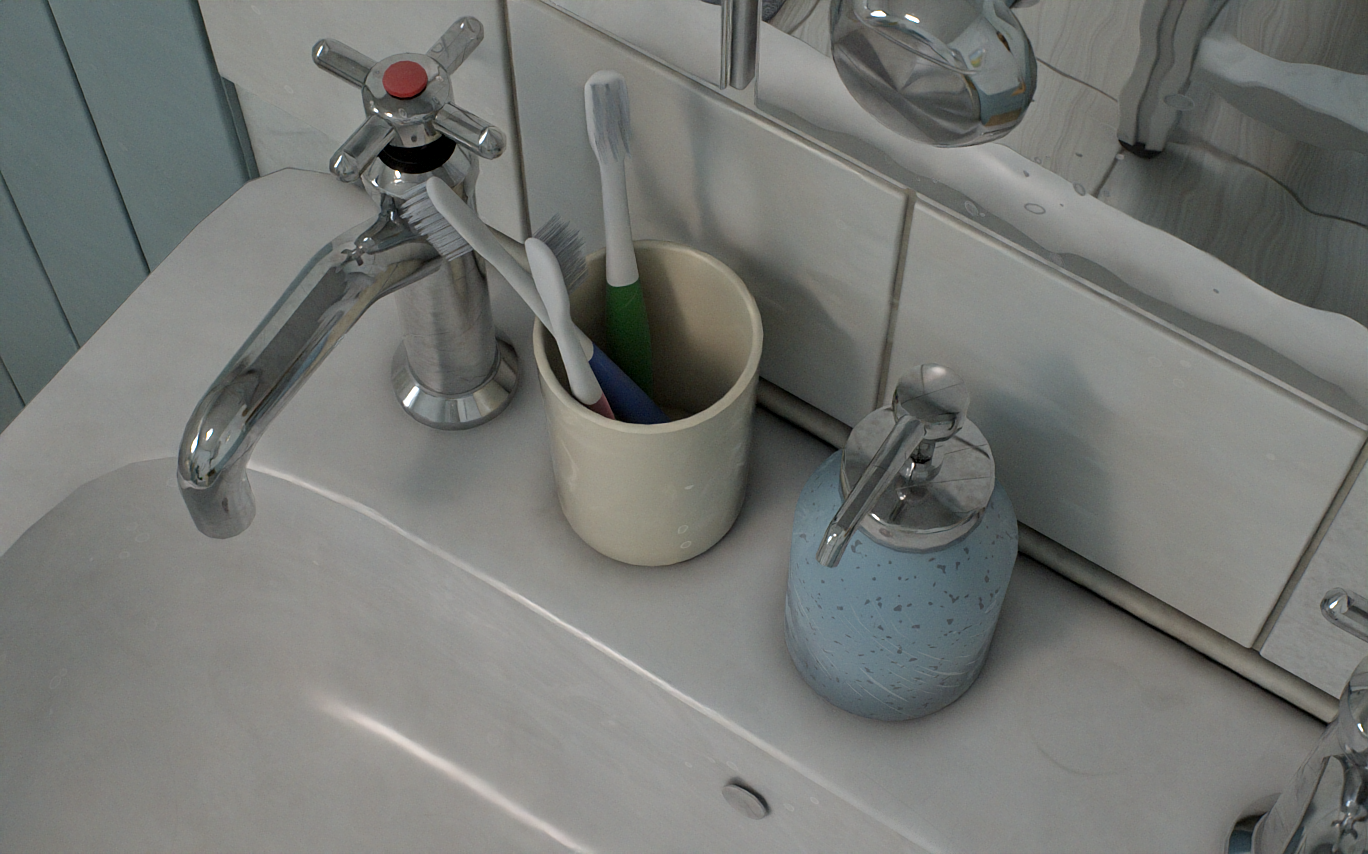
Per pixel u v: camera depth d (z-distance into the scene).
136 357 0.837
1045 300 0.674
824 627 0.720
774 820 0.801
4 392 1.431
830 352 0.774
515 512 0.805
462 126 0.676
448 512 0.805
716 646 0.779
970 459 0.676
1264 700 0.769
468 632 0.837
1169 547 0.743
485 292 0.776
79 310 1.215
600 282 0.744
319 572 0.863
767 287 0.765
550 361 0.739
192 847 0.882
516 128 0.786
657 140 0.732
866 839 0.768
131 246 1.092
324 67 0.692
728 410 0.708
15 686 0.837
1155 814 0.749
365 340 0.841
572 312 0.745
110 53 0.931
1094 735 0.762
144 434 0.822
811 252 0.731
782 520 0.803
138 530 0.846
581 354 0.683
